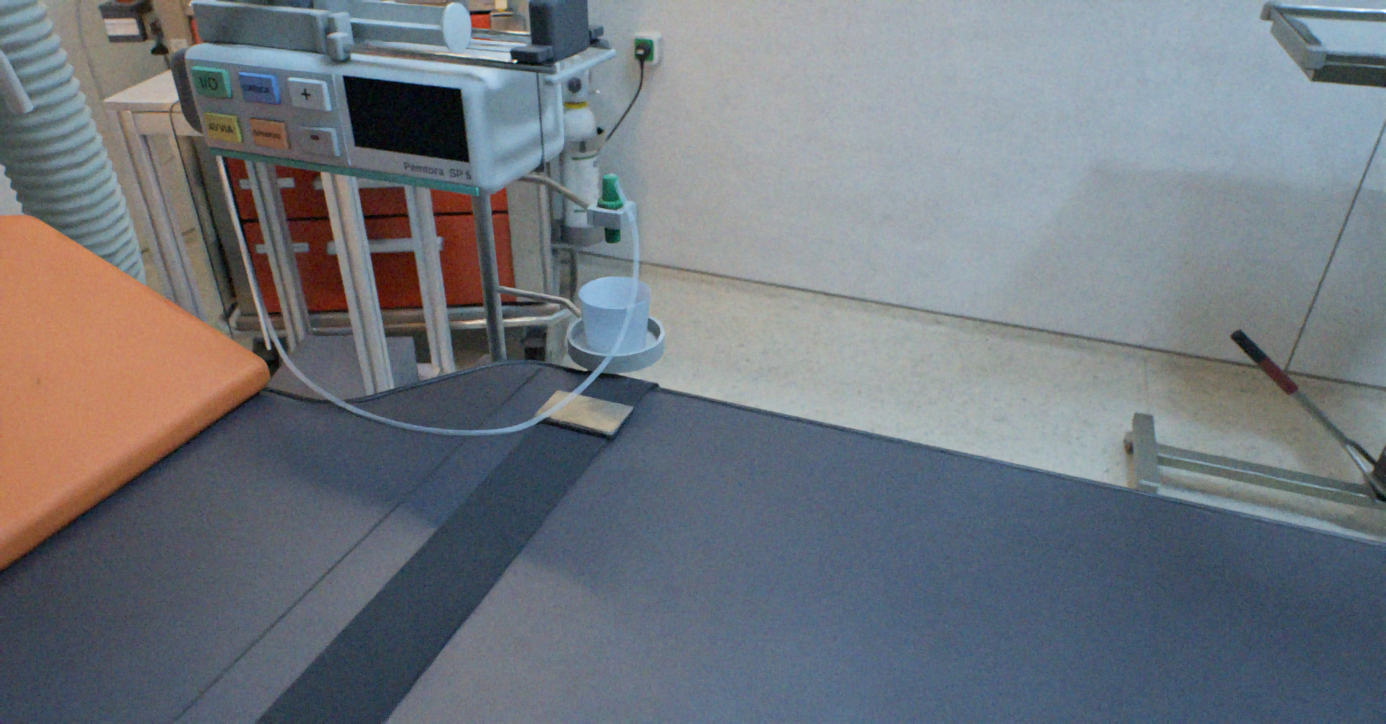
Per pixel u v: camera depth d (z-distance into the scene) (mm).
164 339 607
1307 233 2115
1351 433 2140
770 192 2562
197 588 470
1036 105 2199
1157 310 2324
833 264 2596
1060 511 527
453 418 606
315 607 460
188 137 1969
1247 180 2108
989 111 2245
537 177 680
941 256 2467
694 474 555
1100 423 2172
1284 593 470
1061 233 2321
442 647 439
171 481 546
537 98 582
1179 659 433
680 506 529
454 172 554
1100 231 2283
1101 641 443
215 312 2643
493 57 563
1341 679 423
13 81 683
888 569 485
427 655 432
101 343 585
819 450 578
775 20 2331
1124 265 2301
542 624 451
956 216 2400
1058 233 2324
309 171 2012
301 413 612
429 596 465
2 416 522
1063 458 2051
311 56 565
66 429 532
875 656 435
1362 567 489
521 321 2198
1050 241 2340
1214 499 1928
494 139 545
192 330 622
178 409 572
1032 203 2312
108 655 432
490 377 654
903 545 501
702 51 2441
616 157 2690
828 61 2331
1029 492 543
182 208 2990
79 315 594
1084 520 520
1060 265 2360
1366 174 2017
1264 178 2094
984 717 405
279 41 579
